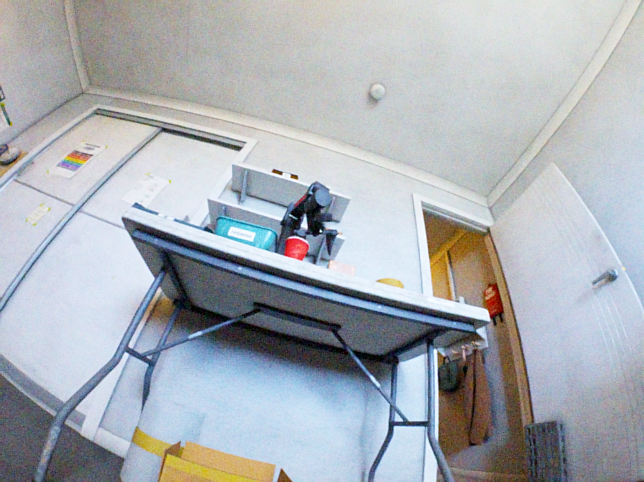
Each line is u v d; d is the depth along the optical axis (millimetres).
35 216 1111
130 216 611
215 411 852
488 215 2252
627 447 465
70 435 543
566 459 720
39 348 769
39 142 1448
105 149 1615
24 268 912
